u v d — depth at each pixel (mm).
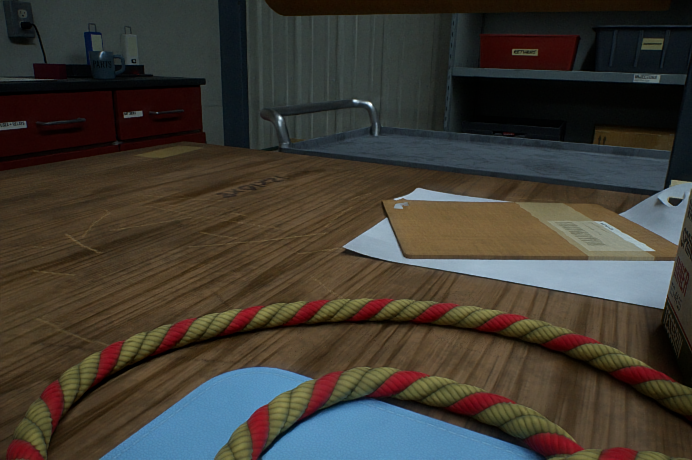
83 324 264
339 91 2742
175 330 239
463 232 413
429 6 672
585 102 2206
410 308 269
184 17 2644
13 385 214
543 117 2296
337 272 338
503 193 560
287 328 266
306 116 2891
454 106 2120
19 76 1971
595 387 223
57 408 187
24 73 1986
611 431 196
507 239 399
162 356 238
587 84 2185
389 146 1187
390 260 358
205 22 2777
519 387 222
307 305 266
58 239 385
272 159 717
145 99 1939
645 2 566
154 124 1995
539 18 2205
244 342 252
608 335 267
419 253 365
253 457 165
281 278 327
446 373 231
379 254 368
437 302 299
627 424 200
